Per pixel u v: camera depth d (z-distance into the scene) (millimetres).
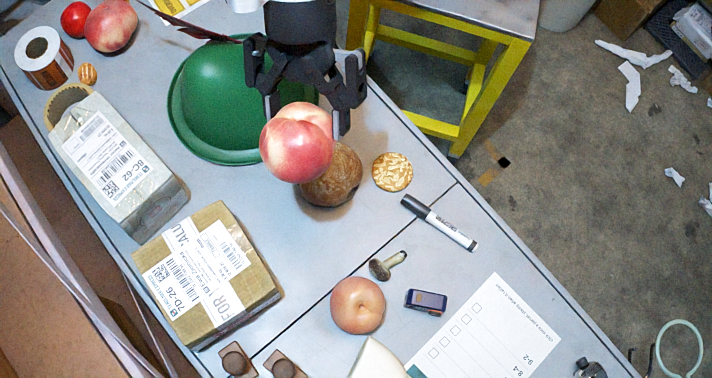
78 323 610
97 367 598
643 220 1925
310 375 828
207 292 754
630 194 1950
